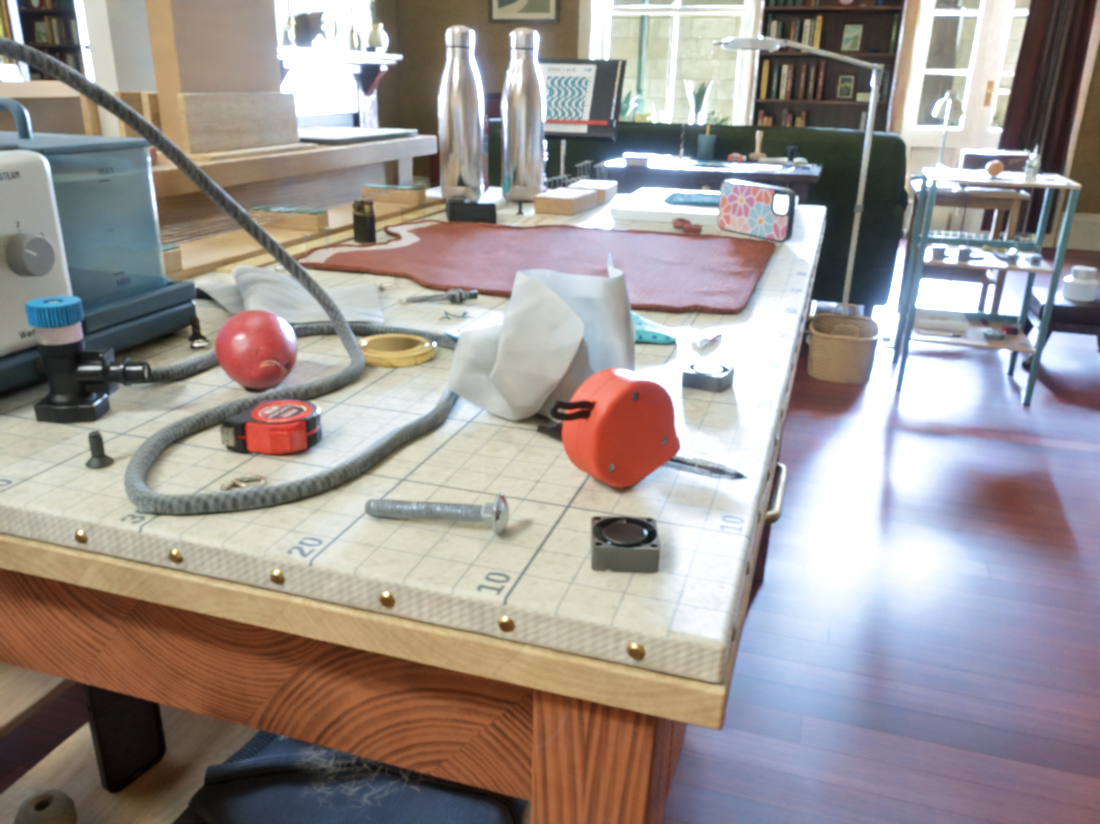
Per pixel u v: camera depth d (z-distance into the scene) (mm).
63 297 579
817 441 2699
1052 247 6099
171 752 1028
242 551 436
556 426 567
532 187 1655
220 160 1273
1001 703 1566
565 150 3614
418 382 676
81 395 584
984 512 2270
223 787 908
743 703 1553
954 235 6196
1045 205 3130
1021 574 1984
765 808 1329
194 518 463
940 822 1310
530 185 1652
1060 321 3375
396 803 886
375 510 463
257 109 1395
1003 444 2706
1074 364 3510
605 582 412
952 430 2808
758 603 1852
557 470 529
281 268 1057
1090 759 1440
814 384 3212
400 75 7137
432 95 7111
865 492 2368
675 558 434
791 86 6068
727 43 3145
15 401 620
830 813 1322
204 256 1060
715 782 1376
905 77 6031
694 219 1452
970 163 3833
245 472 518
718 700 376
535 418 609
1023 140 5832
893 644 1725
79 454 537
